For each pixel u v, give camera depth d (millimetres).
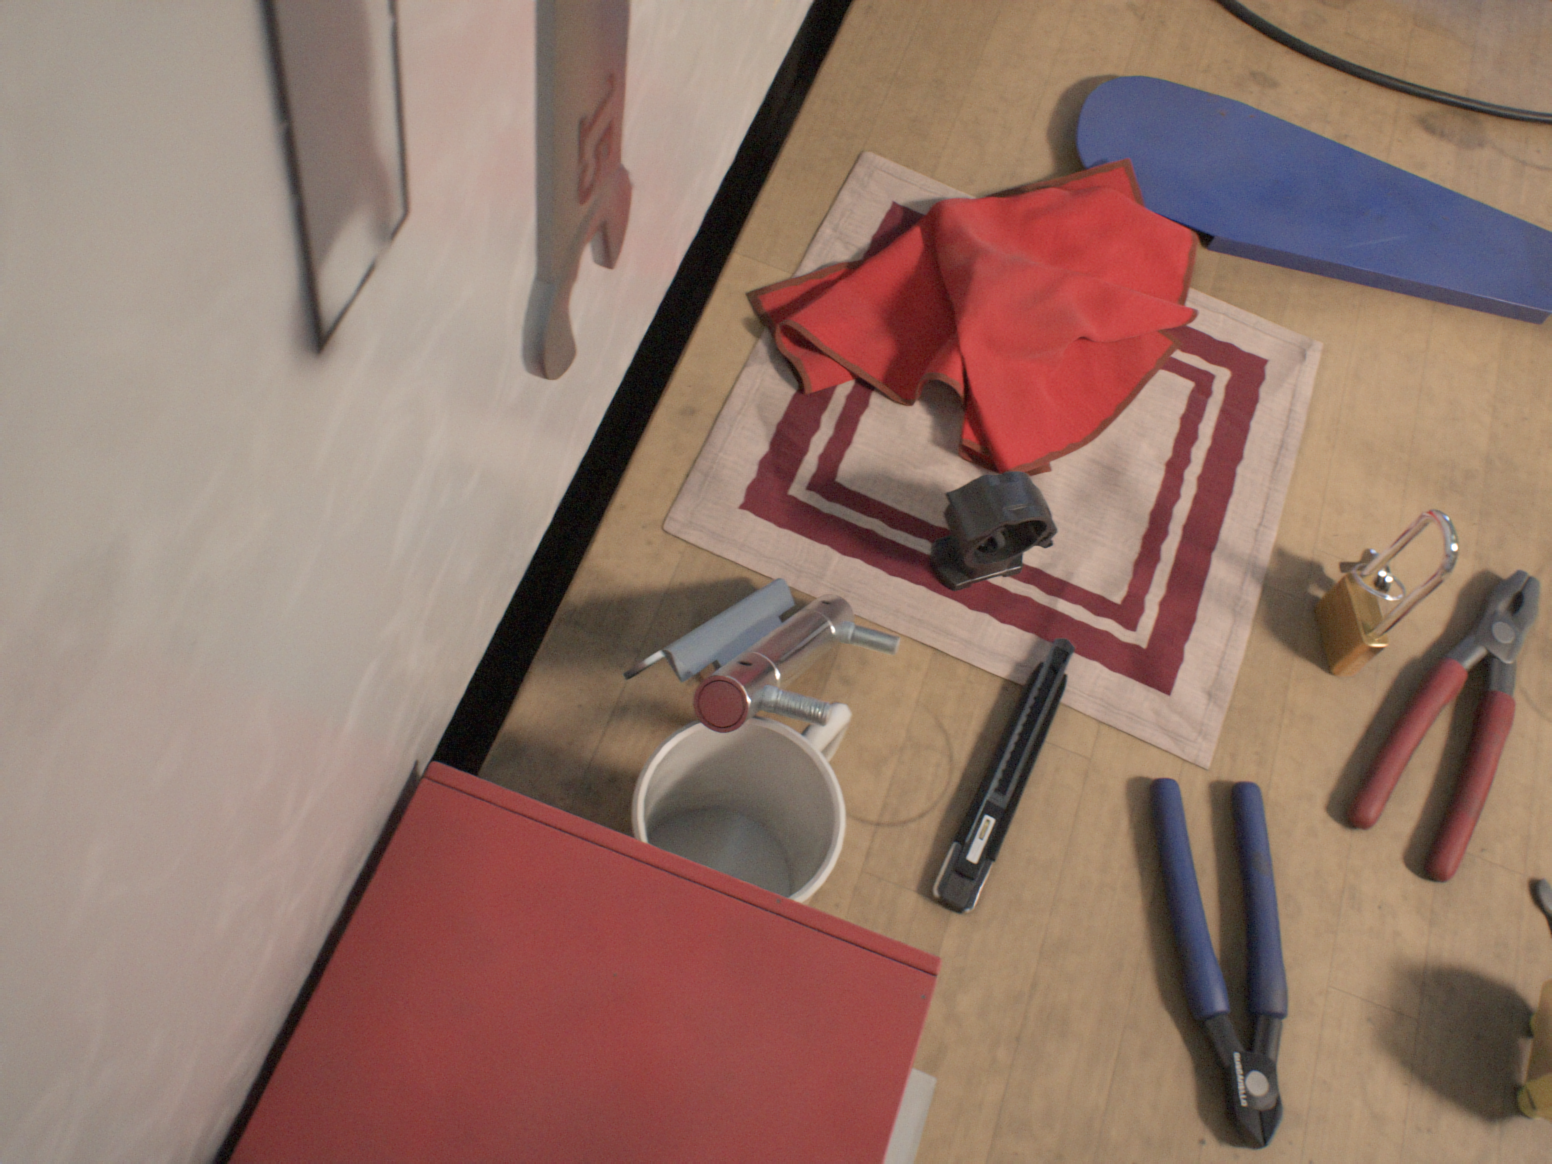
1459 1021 715
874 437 813
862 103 929
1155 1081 677
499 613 515
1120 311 854
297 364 264
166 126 193
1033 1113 661
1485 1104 698
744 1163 433
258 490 268
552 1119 430
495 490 442
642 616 742
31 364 184
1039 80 964
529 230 375
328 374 280
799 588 762
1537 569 848
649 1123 433
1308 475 852
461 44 283
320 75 231
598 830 471
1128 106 947
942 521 794
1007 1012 680
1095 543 805
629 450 1731
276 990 411
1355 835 751
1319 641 801
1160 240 891
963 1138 652
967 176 915
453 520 408
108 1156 324
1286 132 960
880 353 830
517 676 1579
